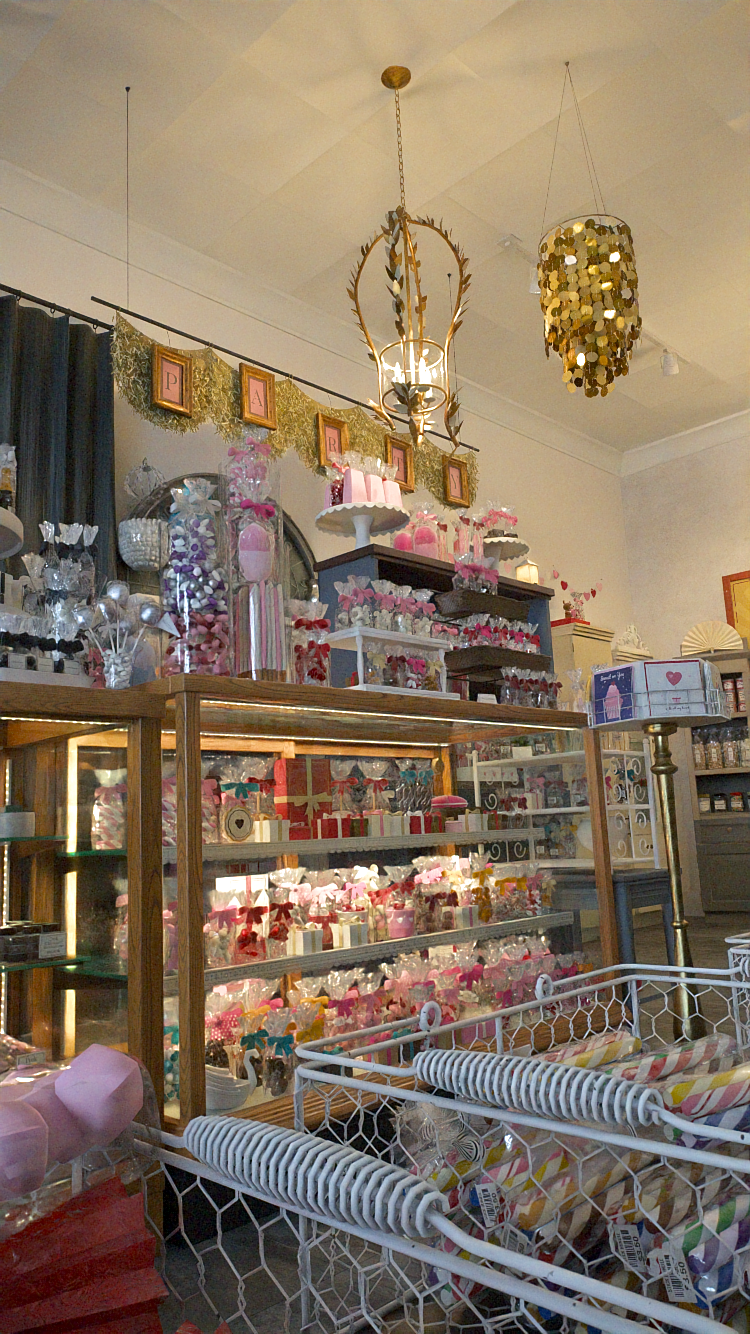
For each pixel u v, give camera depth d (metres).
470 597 2.784
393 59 3.680
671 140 4.186
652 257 5.049
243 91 3.799
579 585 7.128
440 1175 0.512
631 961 2.778
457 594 2.776
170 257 4.752
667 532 7.483
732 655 6.636
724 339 5.958
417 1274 1.558
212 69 3.684
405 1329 0.494
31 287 4.242
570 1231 0.455
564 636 6.328
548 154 4.236
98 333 4.296
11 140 4.004
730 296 5.469
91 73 3.674
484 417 6.568
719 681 2.614
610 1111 0.373
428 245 4.847
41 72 3.654
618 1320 0.227
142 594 4.109
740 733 6.836
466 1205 0.515
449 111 3.955
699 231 4.848
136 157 4.127
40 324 4.069
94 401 4.244
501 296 5.352
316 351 5.491
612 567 7.520
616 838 2.999
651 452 7.574
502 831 2.787
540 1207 0.457
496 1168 0.509
